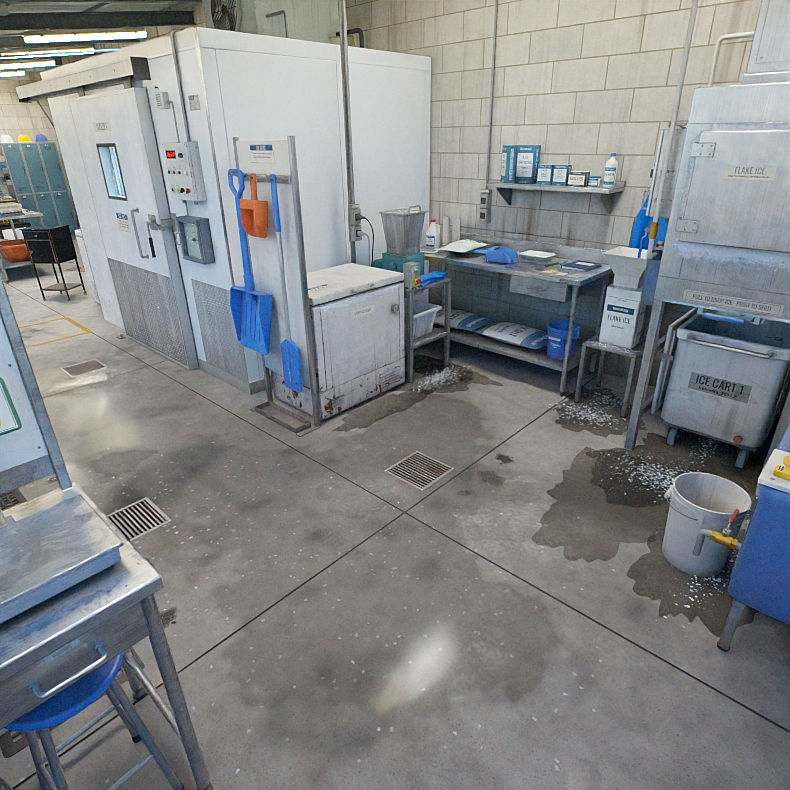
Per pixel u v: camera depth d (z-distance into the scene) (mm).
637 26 3375
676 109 2523
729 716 1768
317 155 3884
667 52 3312
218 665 1978
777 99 2241
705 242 2560
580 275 3646
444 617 2160
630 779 1602
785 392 2958
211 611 2206
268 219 3184
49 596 1123
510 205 4397
